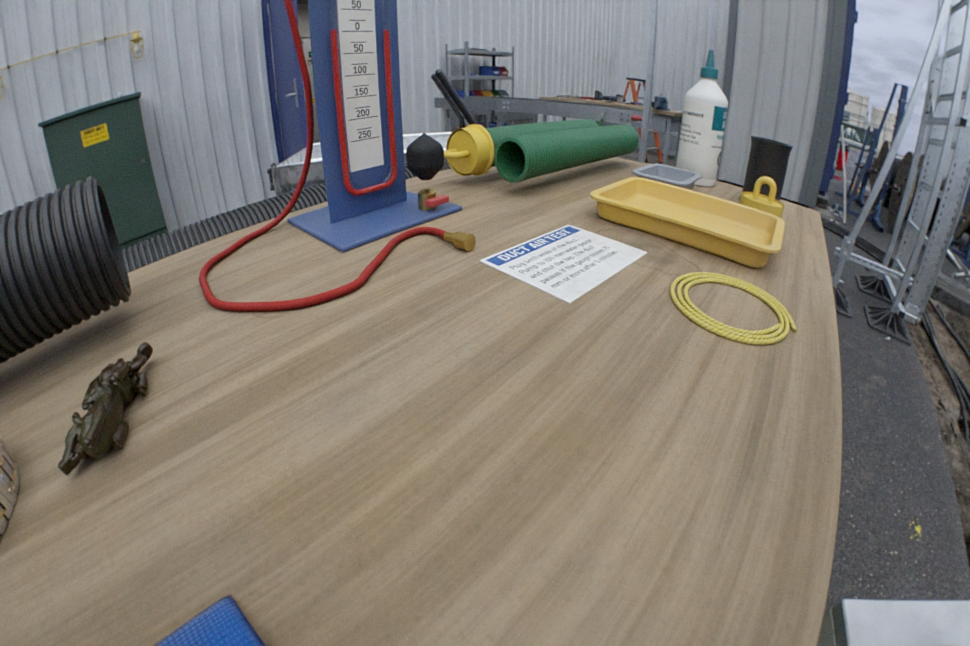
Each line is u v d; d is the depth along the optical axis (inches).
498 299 12.37
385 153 19.03
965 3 35.88
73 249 8.00
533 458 7.26
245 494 6.33
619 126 29.15
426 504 6.43
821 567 4.50
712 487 6.33
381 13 15.83
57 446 6.42
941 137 57.42
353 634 4.48
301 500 6.36
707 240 15.28
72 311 8.69
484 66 179.42
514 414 8.27
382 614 4.77
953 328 81.69
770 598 4.35
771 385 8.52
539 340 10.51
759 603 4.33
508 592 5.09
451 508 6.37
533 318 11.43
